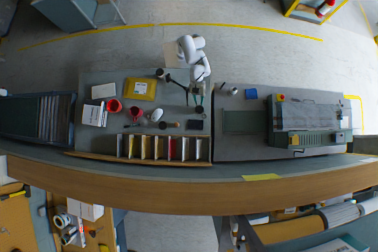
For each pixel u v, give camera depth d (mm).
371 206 665
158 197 781
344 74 2151
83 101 1427
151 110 1391
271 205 750
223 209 761
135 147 1329
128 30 2362
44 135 1420
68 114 1420
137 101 1404
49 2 1561
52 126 1426
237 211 756
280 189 758
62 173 811
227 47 2266
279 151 1366
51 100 1467
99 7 2299
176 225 2013
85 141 1383
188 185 783
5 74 2436
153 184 790
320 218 703
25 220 879
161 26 2344
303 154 1349
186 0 2389
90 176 804
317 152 1343
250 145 1385
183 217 2025
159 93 1404
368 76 2124
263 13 2319
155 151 1261
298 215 1134
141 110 1358
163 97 1399
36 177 813
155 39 2321
